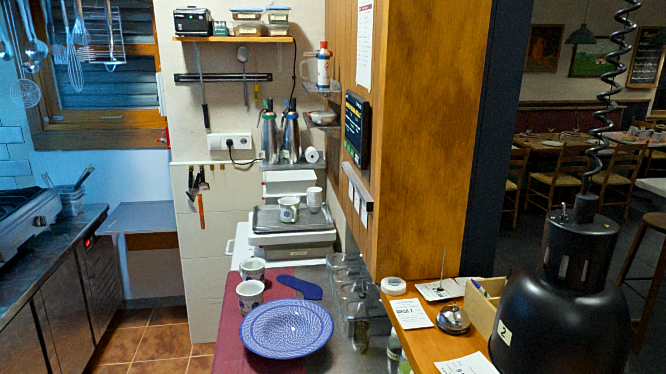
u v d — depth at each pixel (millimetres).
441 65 1074
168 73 2179
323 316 1406
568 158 4193
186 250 2468
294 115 2220
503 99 1159
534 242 4056
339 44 1798
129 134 2616
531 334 634
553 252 632
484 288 1112
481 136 1186
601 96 568
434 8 1026
